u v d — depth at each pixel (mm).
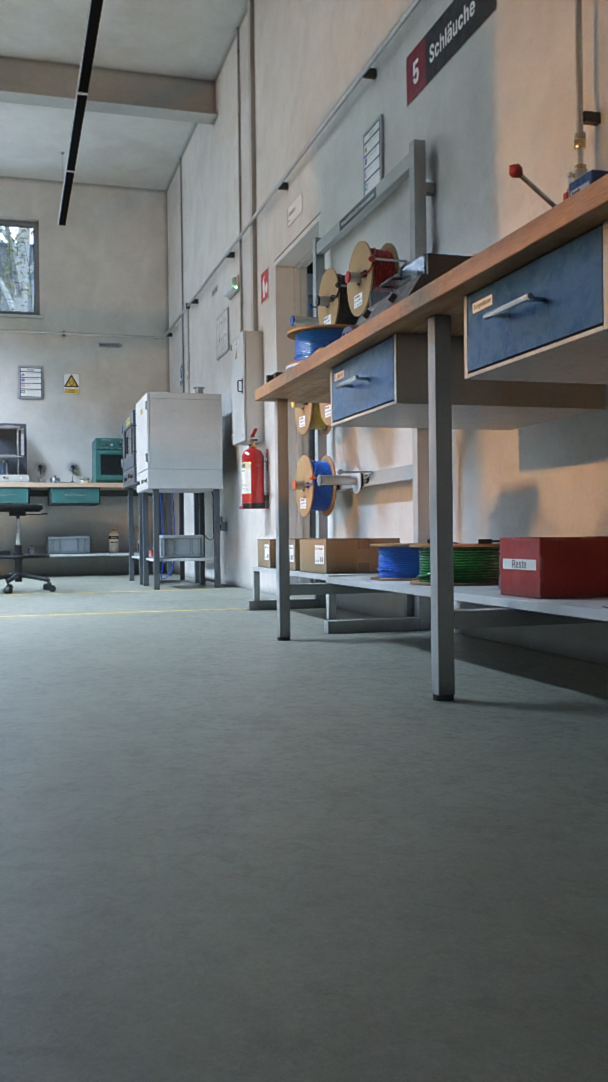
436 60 3862
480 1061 705
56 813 1355
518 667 2774
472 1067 698
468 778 1522
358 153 4745
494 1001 796
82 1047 731
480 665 2825
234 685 2501
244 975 848
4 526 10021
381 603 4526
